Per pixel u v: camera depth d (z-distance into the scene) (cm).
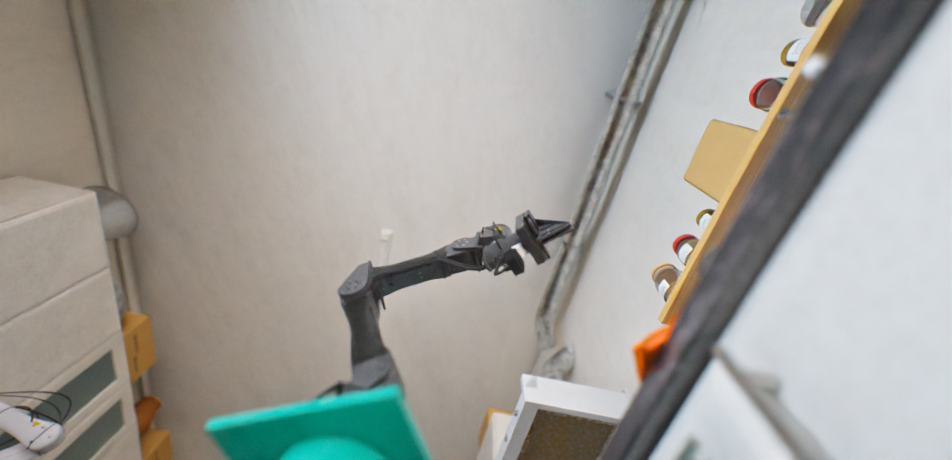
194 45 209.9
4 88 178.1
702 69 160.3
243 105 222.3
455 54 208.5
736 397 36.3
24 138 189.8
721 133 105.1
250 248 261.5
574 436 148.6
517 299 273.6
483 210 246.0
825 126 31.3
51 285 181.7
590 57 207.6
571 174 234.8
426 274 84.2
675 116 173.2
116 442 246.0
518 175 235.9
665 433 46.3
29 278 171.9
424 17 201.5
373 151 231.8
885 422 24.8
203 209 250.3
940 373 22.9
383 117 223.3
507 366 299.9
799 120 33.4
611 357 182.2
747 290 37.7
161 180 242.6
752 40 134.3
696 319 40.4
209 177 241.0
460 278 267.5
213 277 271.9
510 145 228.4
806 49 80.9
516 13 199.7
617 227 207.6
